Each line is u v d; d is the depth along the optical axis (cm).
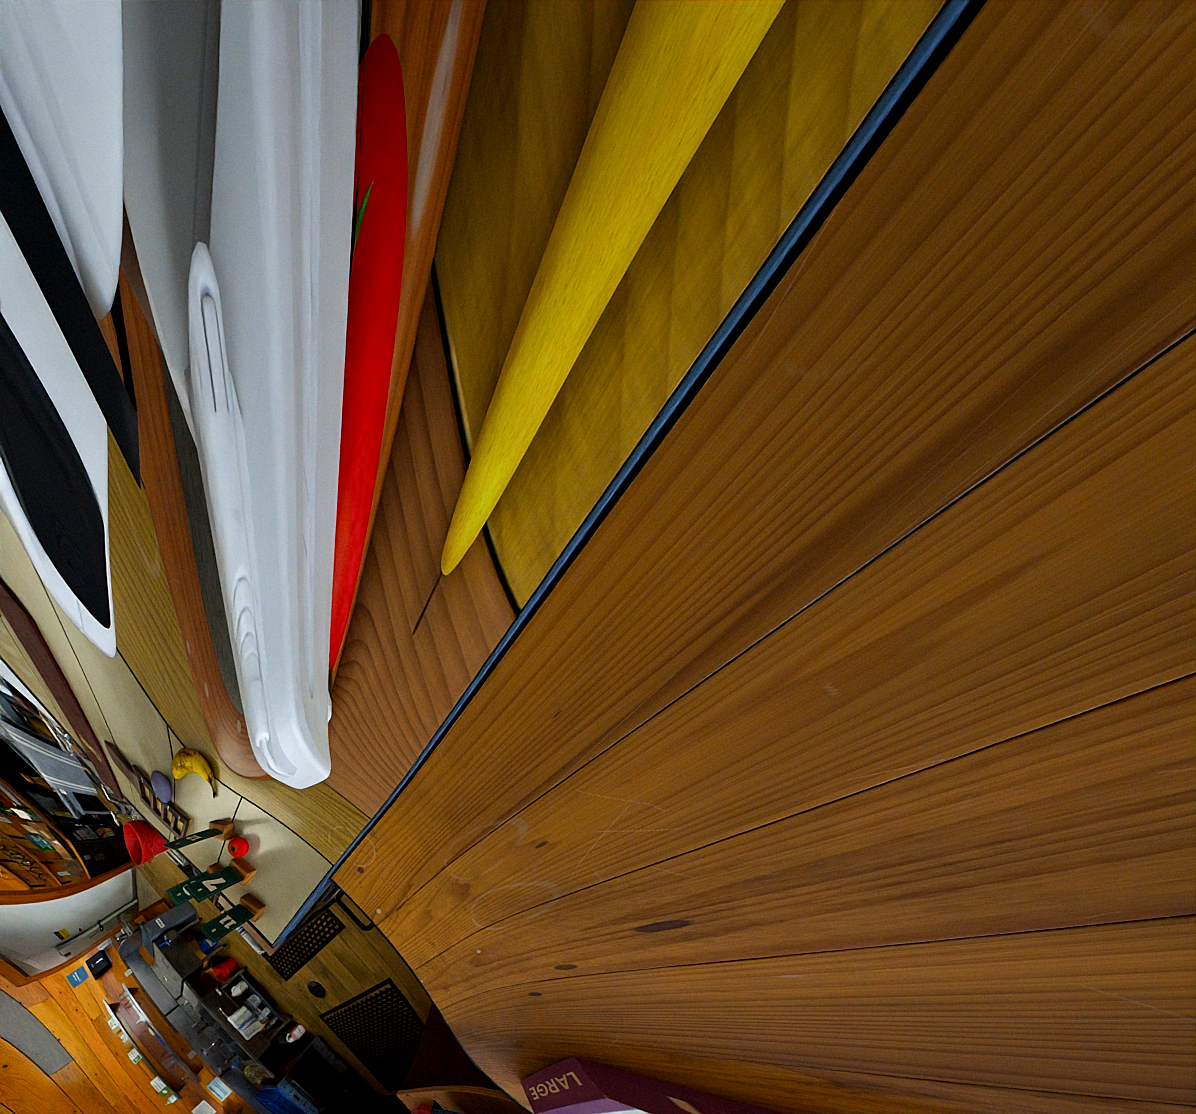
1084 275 18.7
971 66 18.7
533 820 25.0
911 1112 29.8
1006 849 22.6
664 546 21.0
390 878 39.8
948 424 19.4
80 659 57.2
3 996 215.6
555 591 22.1
